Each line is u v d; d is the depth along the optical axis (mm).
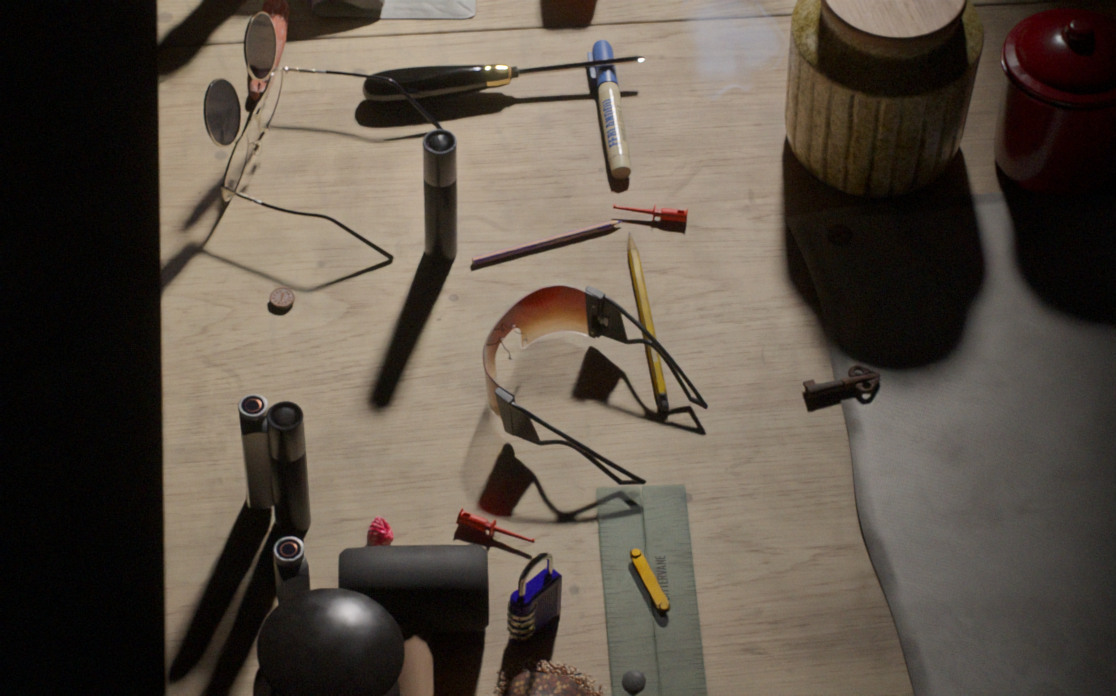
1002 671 2036
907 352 2209
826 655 2043
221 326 2215
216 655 2034
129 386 3322
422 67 2349
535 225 2283
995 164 2331
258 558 2085
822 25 2229
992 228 2287
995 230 2285
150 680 3082
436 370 2193
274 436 2013
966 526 2111
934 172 2299
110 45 3652
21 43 3652
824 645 2048
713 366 2200
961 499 2125
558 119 2353
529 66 2388
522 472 2136
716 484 2132
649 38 2410
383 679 1896
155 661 3096
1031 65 2237
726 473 2138
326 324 2218
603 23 2421
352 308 2228
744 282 2251
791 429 2164
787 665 2037
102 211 3483
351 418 2164
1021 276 2258
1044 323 2230
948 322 2228
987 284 2253
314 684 1885
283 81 2373
